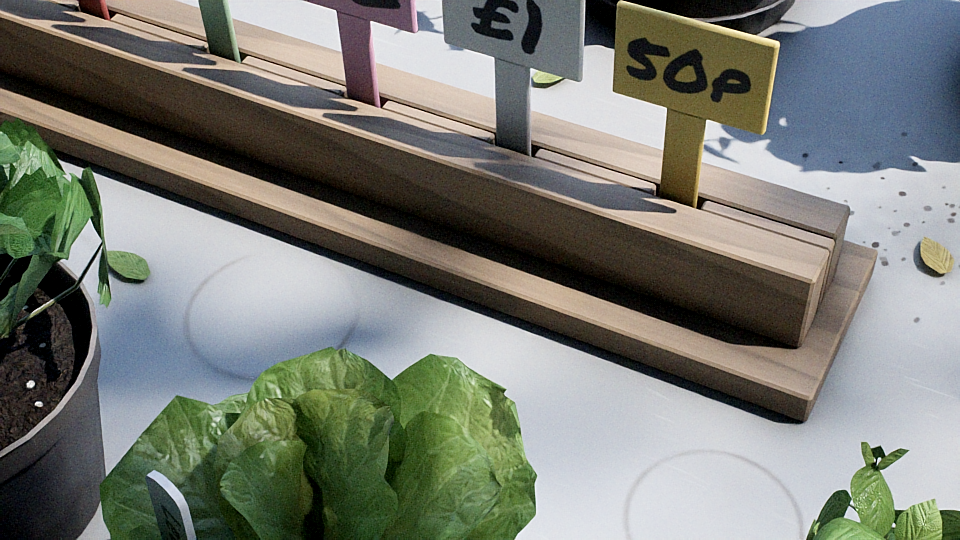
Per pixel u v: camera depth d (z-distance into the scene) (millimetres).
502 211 572
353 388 401
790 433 536
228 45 619
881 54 699
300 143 606
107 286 439
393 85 604
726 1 703
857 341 568
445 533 361
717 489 519
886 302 582
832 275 562
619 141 574
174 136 646
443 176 575
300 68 616
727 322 552
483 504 363
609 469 527
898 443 532
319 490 396
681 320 556
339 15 571
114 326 586
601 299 566
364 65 585
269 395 404
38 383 470
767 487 519
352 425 382
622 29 505
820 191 631
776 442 533
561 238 566
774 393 534
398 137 580
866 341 568
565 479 524
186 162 633
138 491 399
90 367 463
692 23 488
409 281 599
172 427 409
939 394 547
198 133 638
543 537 507
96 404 490
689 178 539
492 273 578
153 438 407
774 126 664
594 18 729
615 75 521
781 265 521
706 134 661
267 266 609
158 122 647
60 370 473
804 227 536
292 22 735
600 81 692
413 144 577
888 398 547
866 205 624
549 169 563
